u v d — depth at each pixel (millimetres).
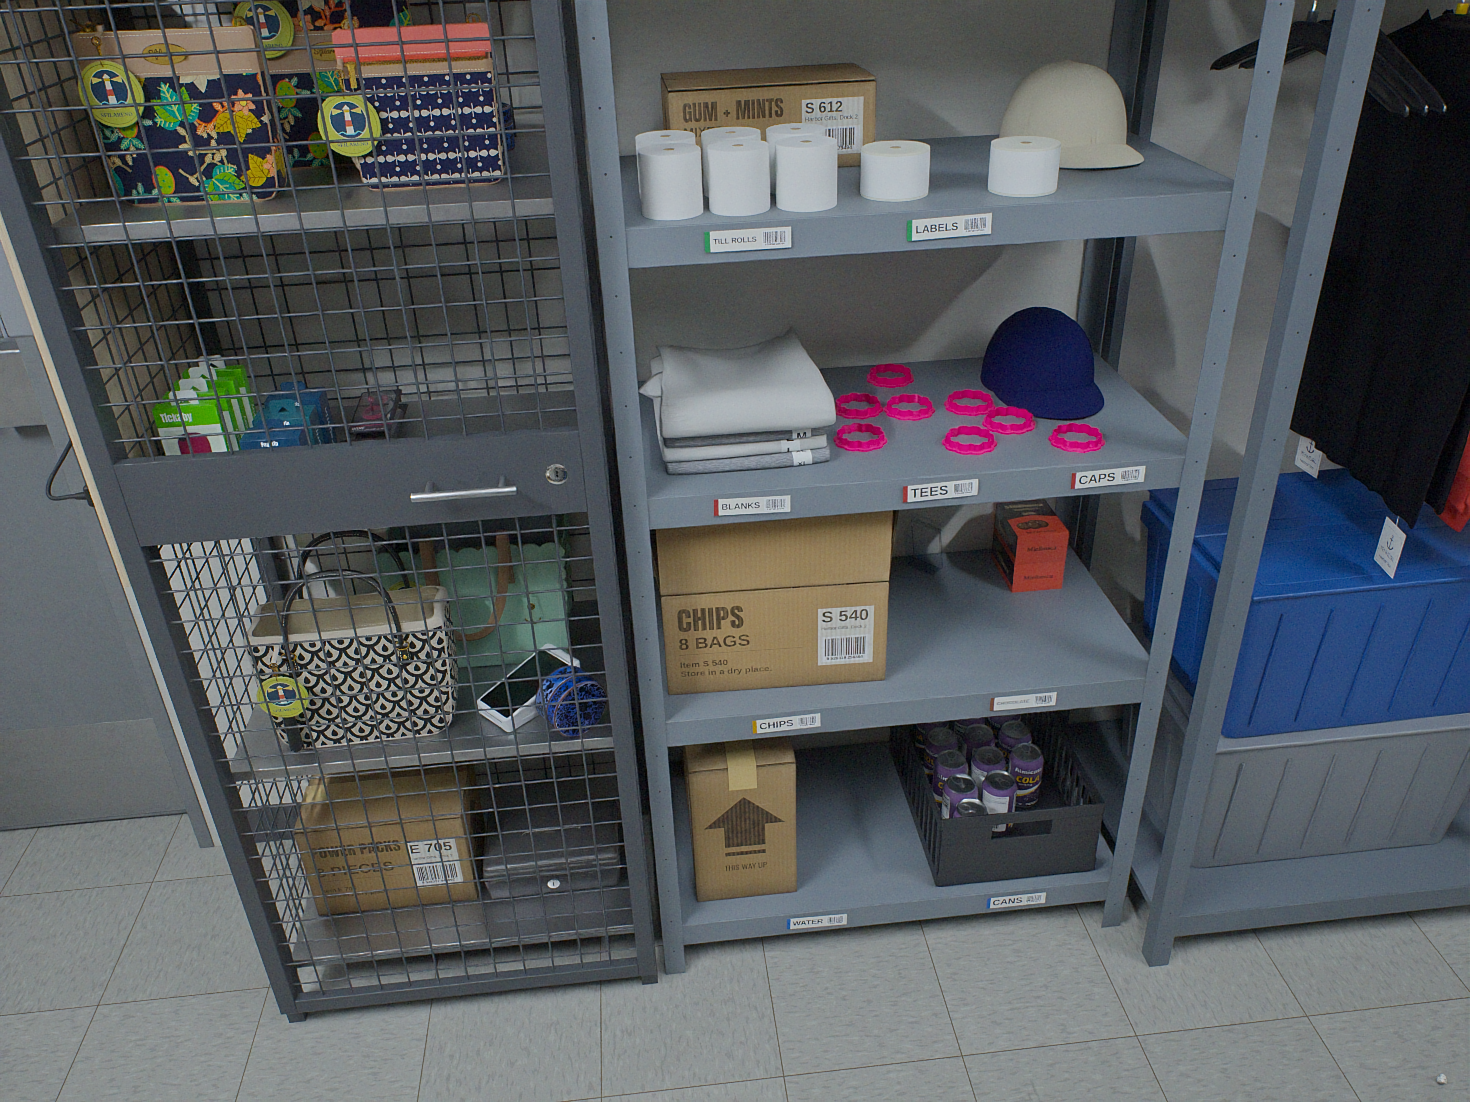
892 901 2117
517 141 1766
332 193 1504
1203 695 1818
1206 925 2081
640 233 1461
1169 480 1723
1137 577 2370
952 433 1789
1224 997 2056
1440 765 2064
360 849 2065
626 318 1511
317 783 2137
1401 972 2089
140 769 2480
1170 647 1878
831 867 2194
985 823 2066
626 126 1832
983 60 1837
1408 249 1715
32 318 1408
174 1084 1978
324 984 2148
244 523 1556
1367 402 1841
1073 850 2124
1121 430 1792
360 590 2199
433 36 1431
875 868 2188
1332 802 2090
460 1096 1940
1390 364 1779
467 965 2035
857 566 1807
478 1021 2067
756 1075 1954
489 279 1930
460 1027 2057
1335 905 2090
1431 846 2188
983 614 2087
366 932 1964
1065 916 2227
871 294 2011
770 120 1669
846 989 2099
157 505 1530
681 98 1639
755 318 2011
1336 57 1354
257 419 1664
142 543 1556
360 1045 2032
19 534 2184
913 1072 1949
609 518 1610
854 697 1890
